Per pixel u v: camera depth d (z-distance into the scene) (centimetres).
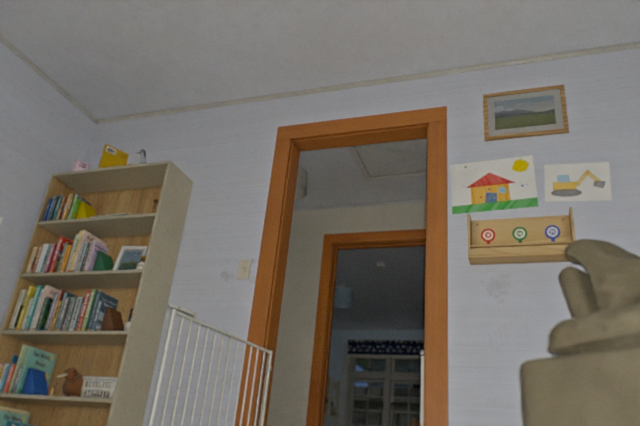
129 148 405.4
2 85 353.0
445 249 294.4
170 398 310.7
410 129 336.7
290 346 474.4
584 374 153.7
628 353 146.1
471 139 319.2
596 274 185.1
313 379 454.1
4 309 344.1
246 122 379.7
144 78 377.5
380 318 827.1
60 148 394.1
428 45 326.3
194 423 300.0
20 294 344.9
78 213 363.0
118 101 403.6
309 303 485.6
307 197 508.5
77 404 313.2
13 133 358.4
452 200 306.7
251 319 313.4
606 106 301.5
